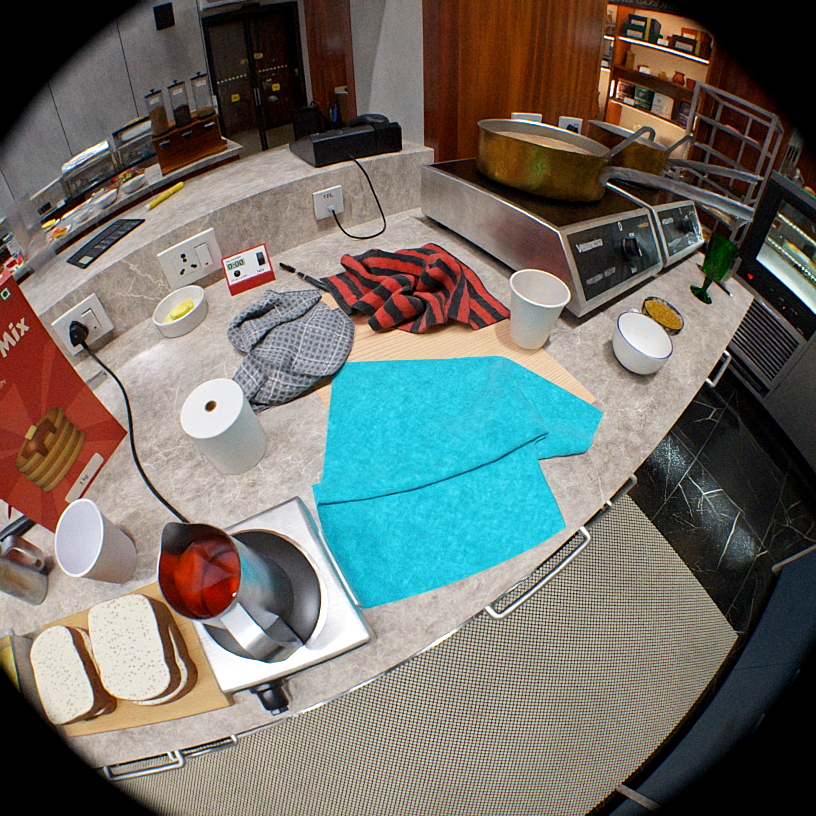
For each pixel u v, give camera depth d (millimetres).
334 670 269
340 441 412
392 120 719
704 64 992
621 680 879
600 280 496
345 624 252
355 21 555
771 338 1287
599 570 1160
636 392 447
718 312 570
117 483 377
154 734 195
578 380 460
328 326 493
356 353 493
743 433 1465
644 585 1093
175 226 506
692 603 1001
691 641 902
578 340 506
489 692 929
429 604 308
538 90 632
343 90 3664
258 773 704
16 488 249
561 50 547
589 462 389
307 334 486
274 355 460
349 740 828
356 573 325
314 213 647
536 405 434
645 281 613
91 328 491
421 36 470
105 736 175
